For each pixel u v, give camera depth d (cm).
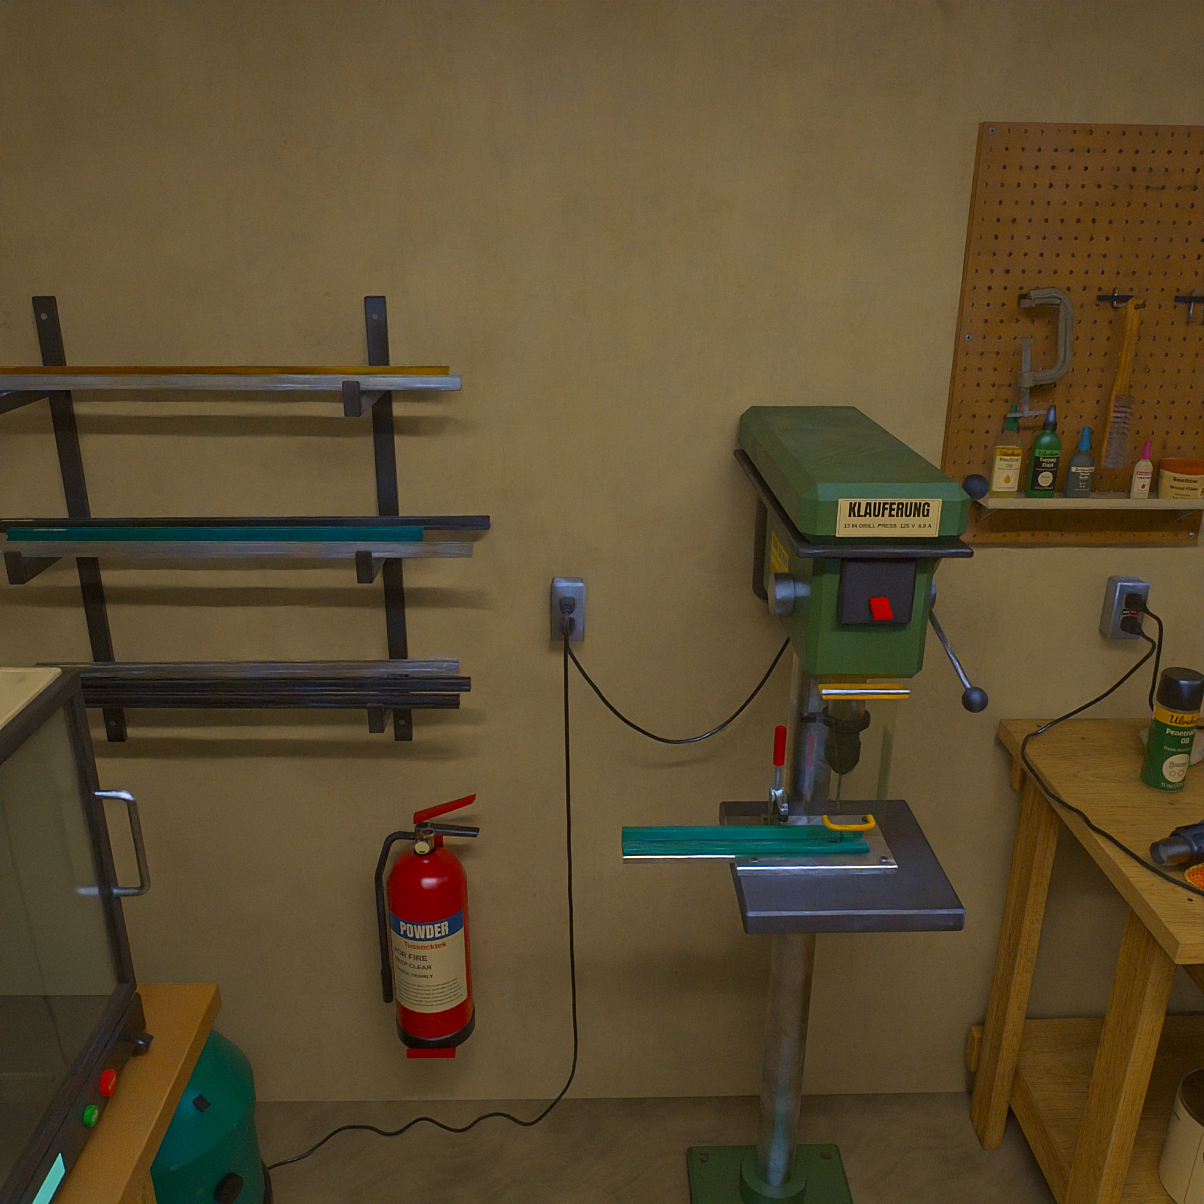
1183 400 178.1
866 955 219.0
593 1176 211.6
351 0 156.7
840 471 131.8
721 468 182.8
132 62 158.8
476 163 165.0
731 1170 207.7
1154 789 174.3
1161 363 175.8
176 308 171.3
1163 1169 183.2
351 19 157.6
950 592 191.7
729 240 169.9
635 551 187.5
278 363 174.8
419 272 170.4
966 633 194.6
